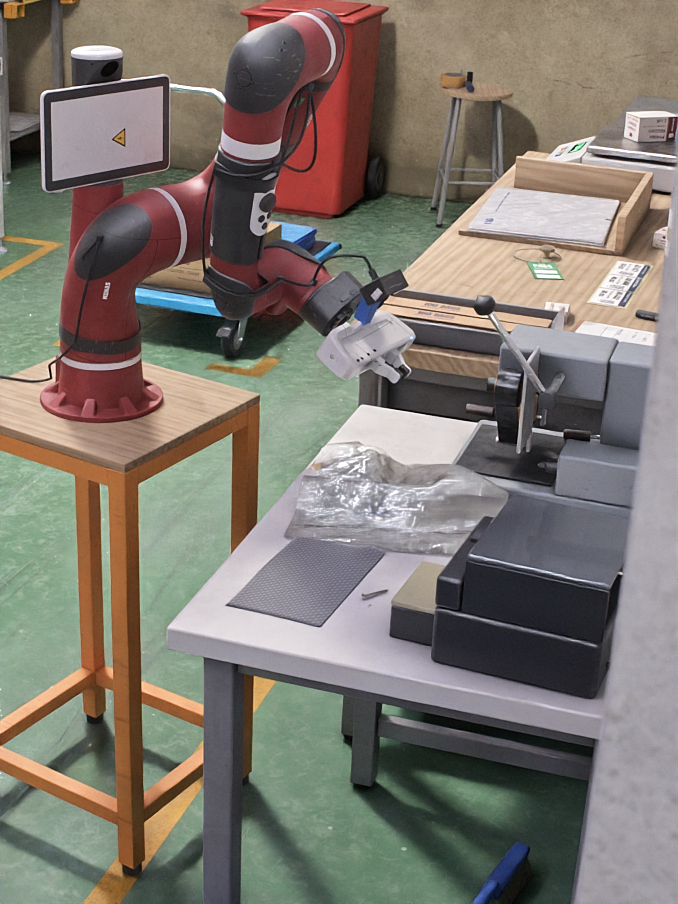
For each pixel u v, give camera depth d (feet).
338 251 21.105
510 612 6.372
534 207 12.033
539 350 7.909
